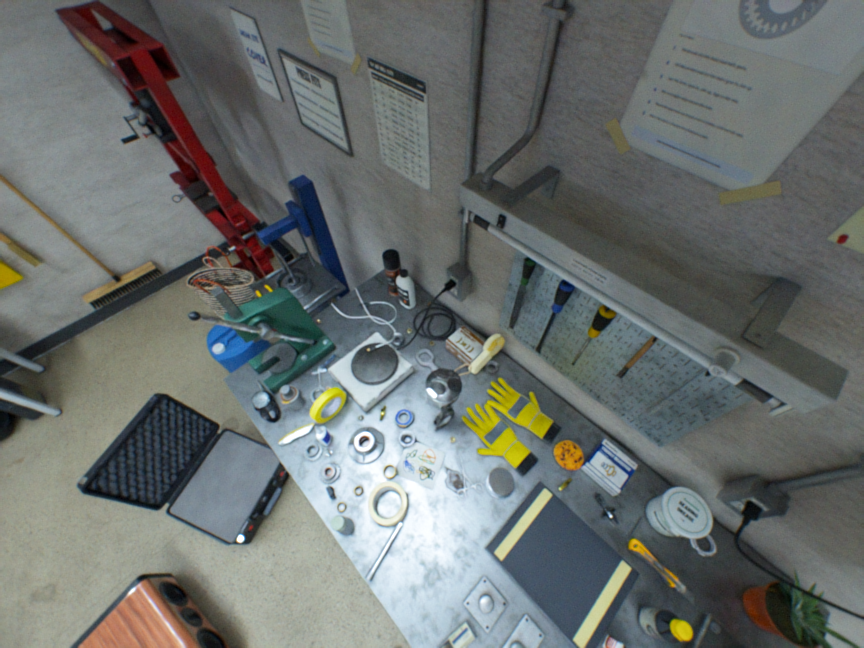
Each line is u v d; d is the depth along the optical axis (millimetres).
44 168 1868
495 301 1128
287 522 1786
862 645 862
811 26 372
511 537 910
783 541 845
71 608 1611
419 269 1384
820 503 709
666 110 505
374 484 1038
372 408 1168
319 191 1654
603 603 832
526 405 1131
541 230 596
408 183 1086
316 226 1509
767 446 719
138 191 2211
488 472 1050
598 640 797
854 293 477
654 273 538
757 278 551
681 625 736
